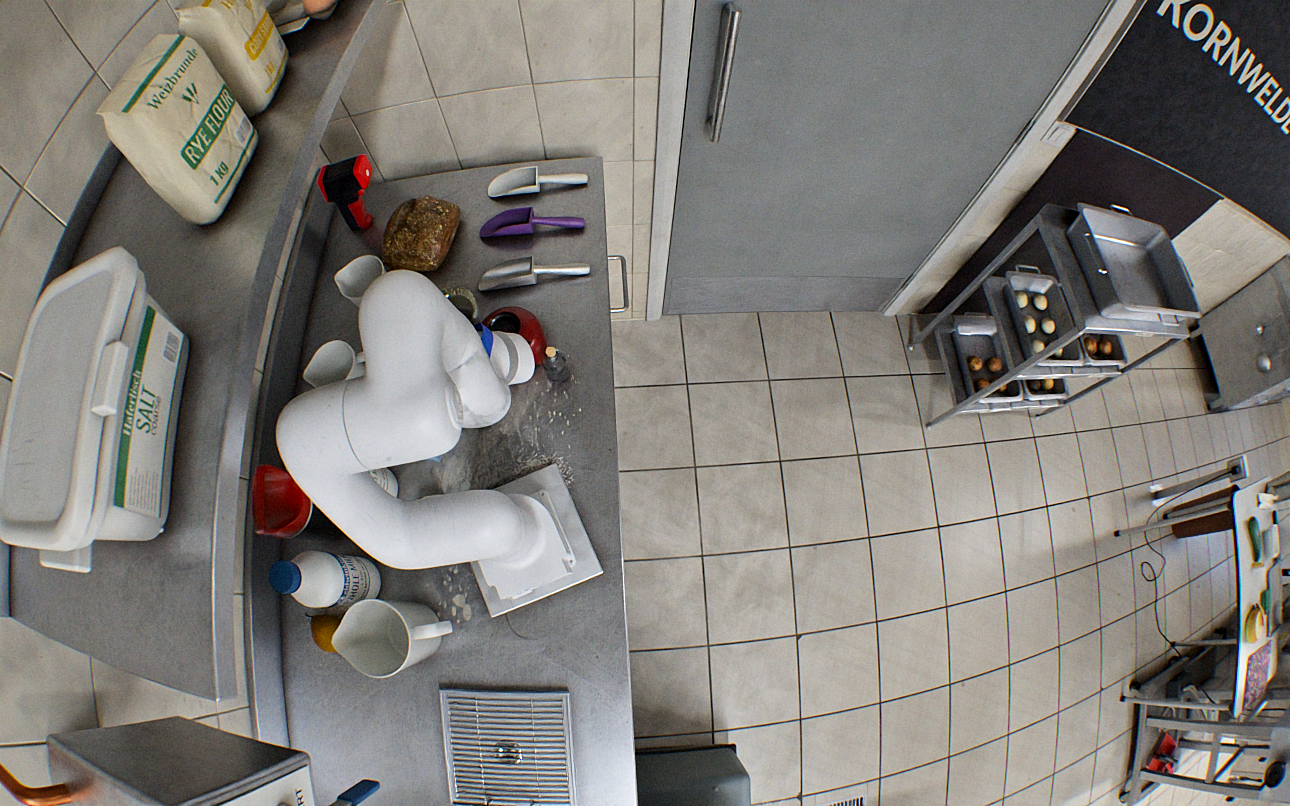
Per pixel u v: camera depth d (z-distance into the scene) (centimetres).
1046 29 64.4
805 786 142.6
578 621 78.5
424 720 73.1
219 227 35.5
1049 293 134.9
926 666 153.7
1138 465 172.8
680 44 83.1
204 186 31.8
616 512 83.8
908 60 82.7
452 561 55.1
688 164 118.3
